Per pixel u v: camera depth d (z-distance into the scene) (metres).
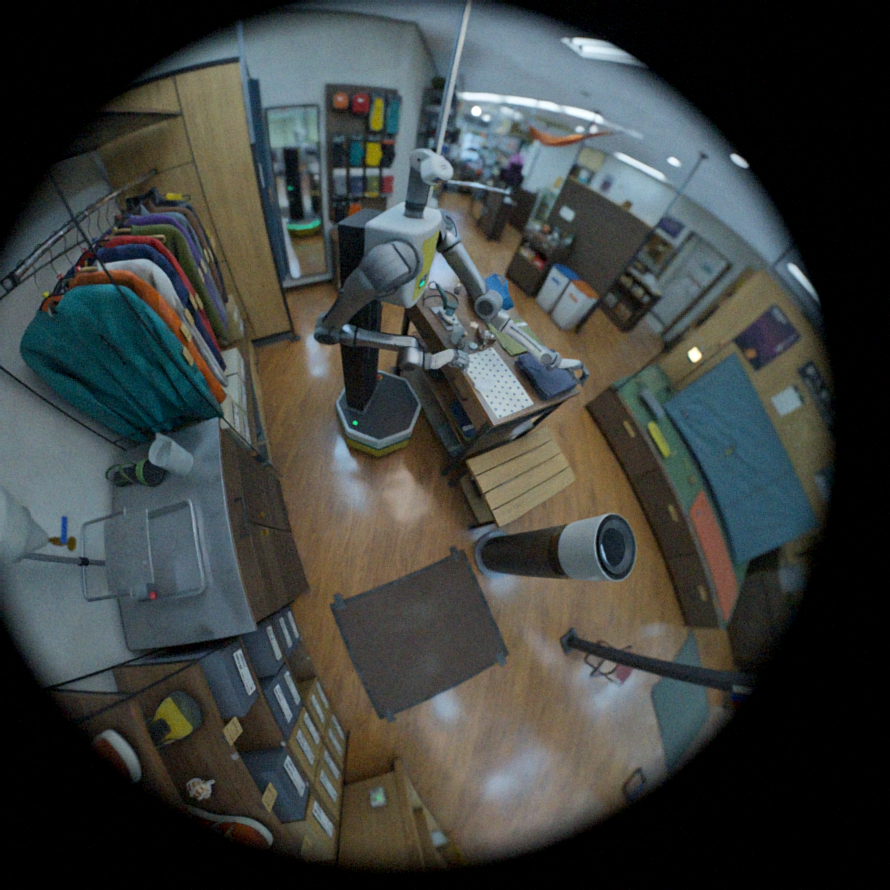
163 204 0.620
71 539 0.262
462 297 1.375
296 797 0.304
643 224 1.452
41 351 0.291
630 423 1.716
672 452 1.548
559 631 1.264
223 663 0.475
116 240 0.398
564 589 1.404
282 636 0.916
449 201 4.979
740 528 1.096
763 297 0.819
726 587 0.982
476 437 1.163
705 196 1.270
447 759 0.833
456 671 1.130
